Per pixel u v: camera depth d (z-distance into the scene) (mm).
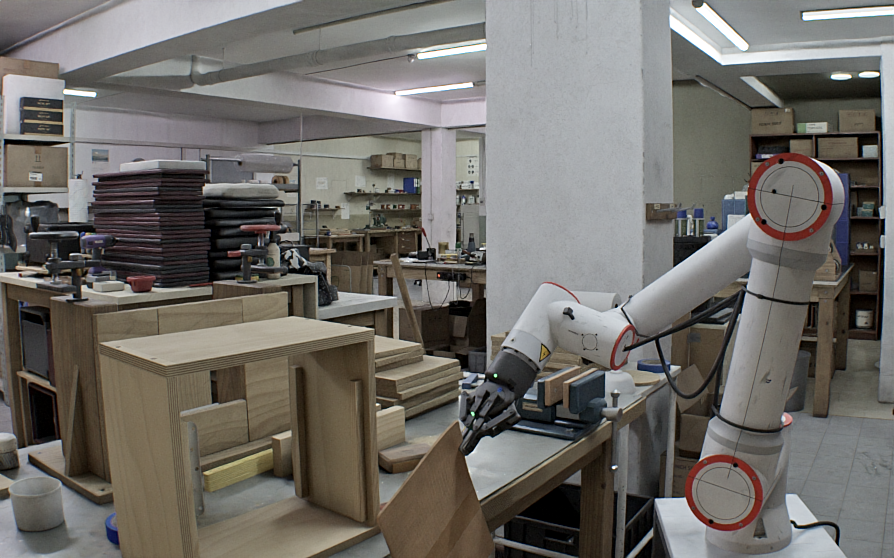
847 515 2736
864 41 4398
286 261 3737
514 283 2826
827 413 4156
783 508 1092
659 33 2682
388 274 5937
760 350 949
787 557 1042
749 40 4664
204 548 936
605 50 2593
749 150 7080
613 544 2080
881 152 6737
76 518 1017
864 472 3197
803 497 2972
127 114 9493
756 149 7313
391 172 14551
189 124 10420
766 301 944
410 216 15099
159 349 857
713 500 972
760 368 949
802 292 934
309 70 7256
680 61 4880
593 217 2640
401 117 8880
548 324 1182
